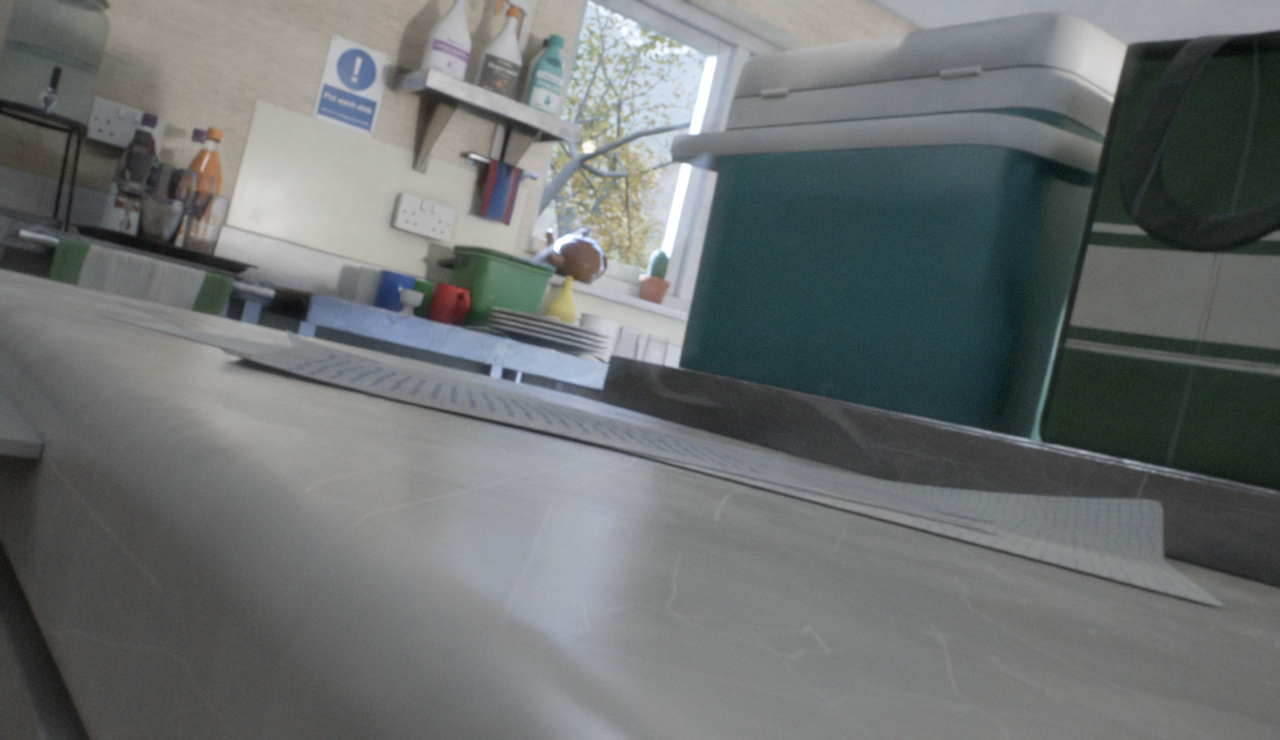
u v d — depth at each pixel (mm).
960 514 501
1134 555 515
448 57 2678
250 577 140
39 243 1775
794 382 1082
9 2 2291
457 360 2934
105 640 184
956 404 930
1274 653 240
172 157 2495
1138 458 763
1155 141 706
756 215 1173
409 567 126
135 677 166
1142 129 718
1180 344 760
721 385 1108
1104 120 953
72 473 230
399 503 162
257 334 689
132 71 2431
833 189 1089
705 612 134
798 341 1088
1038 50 931
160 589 165
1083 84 932
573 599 124
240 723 129
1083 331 812
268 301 2029
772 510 301
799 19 3456
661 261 3301
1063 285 952
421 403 383
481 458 256
